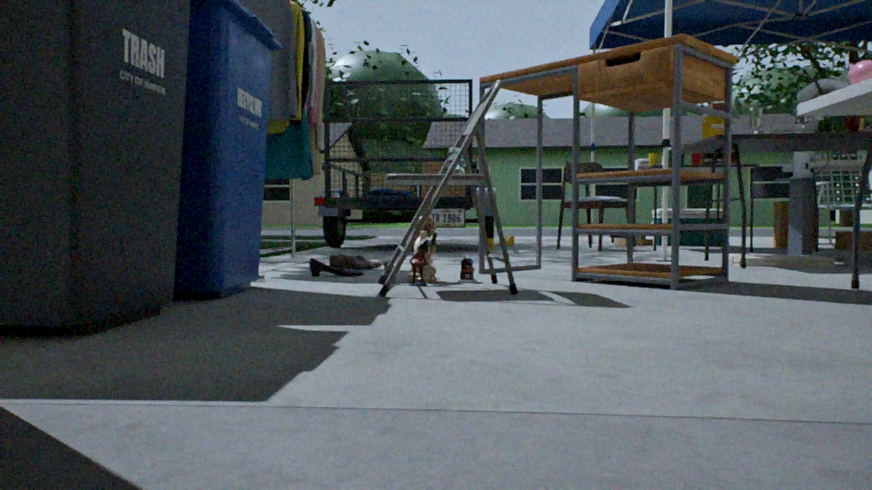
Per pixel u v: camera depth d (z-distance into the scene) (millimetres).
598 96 2748
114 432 869
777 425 897
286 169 3681
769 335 1575
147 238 1785
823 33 6805
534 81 3167
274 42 2611
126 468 745
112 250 1624
